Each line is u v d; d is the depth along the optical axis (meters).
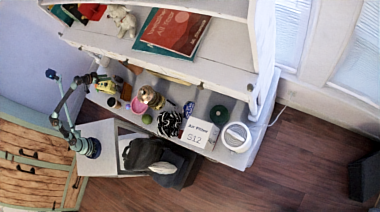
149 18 0.961
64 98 1.207
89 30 1.104
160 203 2.126
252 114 1.117
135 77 1.525
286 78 1.407
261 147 1.995
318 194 1.662
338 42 0.786
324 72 1.098
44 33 1.946
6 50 1.525
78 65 2.583
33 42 1.848
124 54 0.961
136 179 2.281
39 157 1.712
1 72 1.538
